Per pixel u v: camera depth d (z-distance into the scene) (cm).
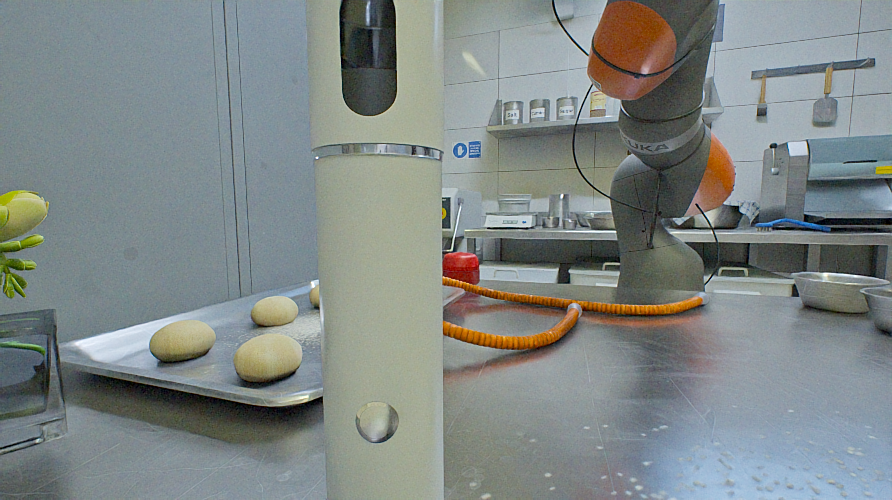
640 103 69.3
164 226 46.8
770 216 193.8
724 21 216.2
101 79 40.5
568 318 42.6
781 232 165.6
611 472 19.6
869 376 30.6
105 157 41.0
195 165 50.2
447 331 35.5
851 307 48.5
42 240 22.8
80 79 38.8
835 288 48.6
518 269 196.8
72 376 31.6
